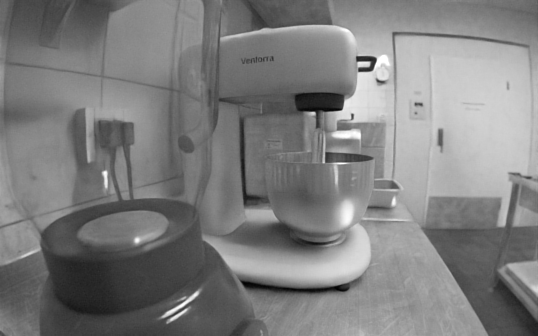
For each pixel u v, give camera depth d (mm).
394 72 2510
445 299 273
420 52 2331
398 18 2330
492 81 2104
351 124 1074
